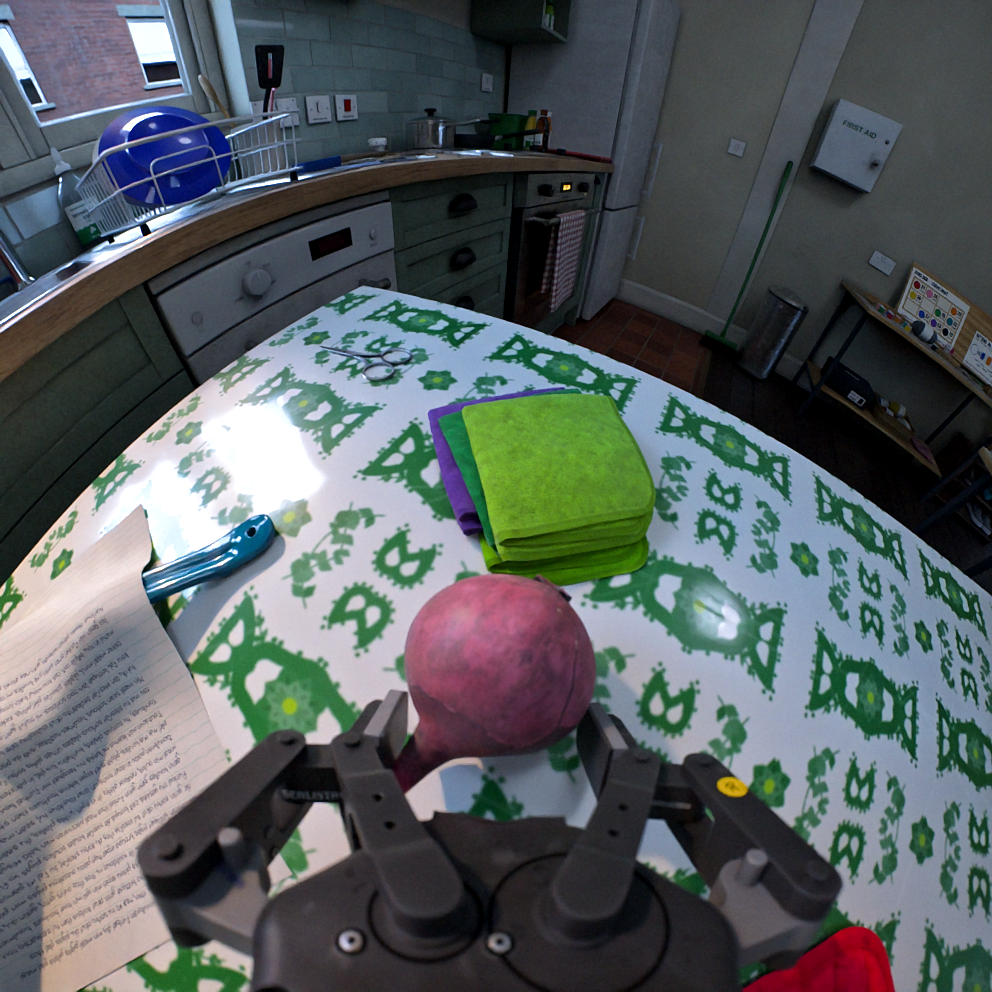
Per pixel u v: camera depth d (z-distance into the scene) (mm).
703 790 70
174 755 119
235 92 449
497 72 951
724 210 1410
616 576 195
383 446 241
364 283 571
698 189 1402
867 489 1352
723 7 601
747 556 205
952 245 726
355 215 476
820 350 1611
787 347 1589
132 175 232
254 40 358
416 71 727
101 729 109
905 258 936
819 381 1423
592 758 107
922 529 613
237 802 52
